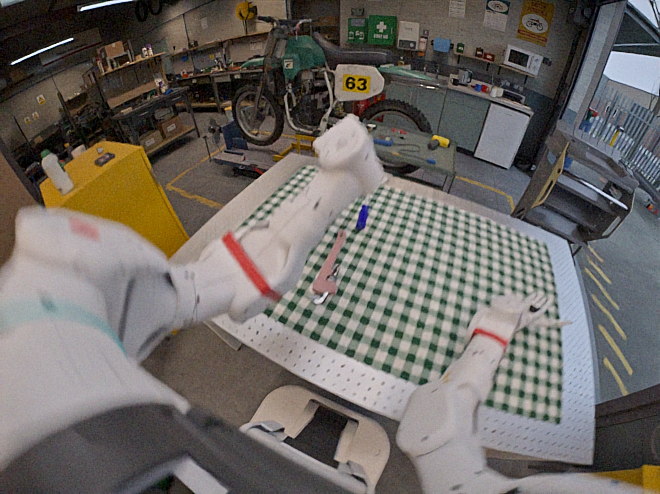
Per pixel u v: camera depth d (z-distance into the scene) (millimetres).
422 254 710
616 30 788
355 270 680
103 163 692
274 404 746
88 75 2727
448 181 2374
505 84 2254
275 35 1389
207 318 301
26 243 78
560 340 470
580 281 1411
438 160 1039
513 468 680
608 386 794
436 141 1113
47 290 70
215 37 3577
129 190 792
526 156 2657
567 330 486
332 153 355
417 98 2602
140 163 797
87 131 4801
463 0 1779
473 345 382
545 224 1364
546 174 1231
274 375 1149
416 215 835
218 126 2469
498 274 647
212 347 1243
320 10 5007
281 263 371
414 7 2134
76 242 104
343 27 2740
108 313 132
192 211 2104
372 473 570
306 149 2409
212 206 2140
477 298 597
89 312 89
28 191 665
